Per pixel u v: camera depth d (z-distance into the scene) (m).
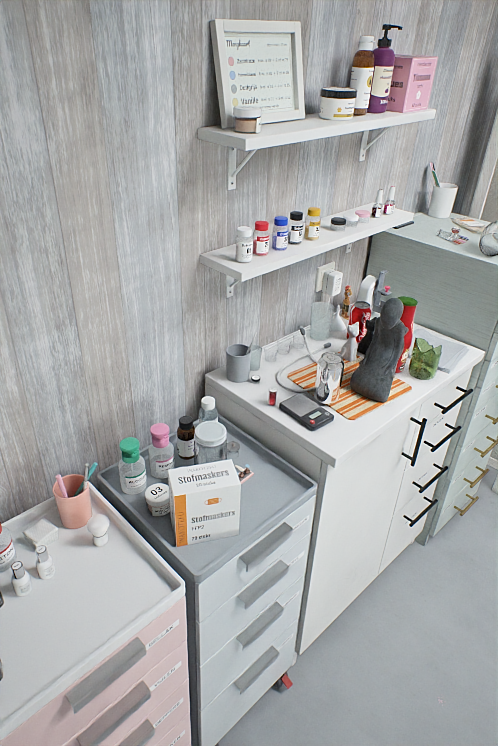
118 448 1.388
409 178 1.820
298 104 1.261
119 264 1.156
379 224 1.538
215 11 1.071
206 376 1.479
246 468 1.293
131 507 1.175
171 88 1.072
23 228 0.982
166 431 1.230
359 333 1.621
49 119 0.937
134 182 1.100
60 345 1.138
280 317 1.641
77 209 1.039
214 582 1.094
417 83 1.408
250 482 1.284
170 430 1.502
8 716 0.851
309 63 1.297
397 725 1.592
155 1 0.982
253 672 1.408
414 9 1.481
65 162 0.986
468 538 2.170
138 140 1.068
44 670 0.909
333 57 1.344
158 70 1.038
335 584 1.628
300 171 1.431
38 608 1.000
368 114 1.384
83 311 1.143
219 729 1.450
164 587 1.042
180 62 1.063
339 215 1.600
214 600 1.127
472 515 2.272
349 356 1.544
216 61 1.093
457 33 1.664
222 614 1.180
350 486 1.387
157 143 1.100
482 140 2.065
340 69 1.378
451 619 1.875
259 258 1.292
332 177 1.534
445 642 1.806
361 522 1.561
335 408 1.360
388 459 1.500
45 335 1.104
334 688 1.670
